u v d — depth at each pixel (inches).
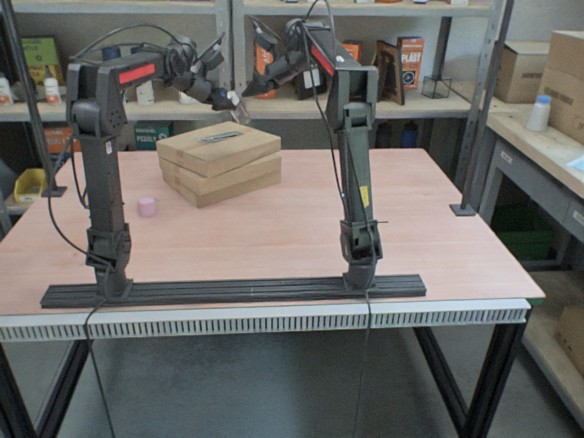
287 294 40.52
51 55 73.32
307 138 89.94
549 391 70.34
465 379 71.96
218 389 69.45
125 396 68.06
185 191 55.64
